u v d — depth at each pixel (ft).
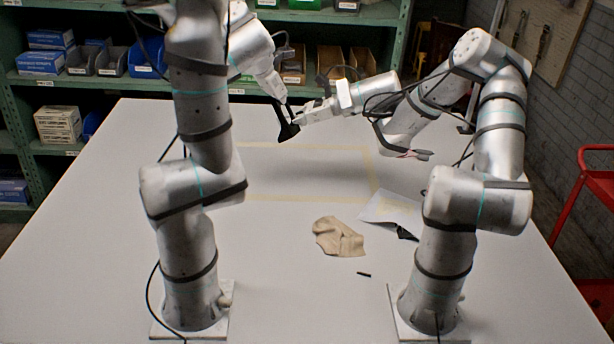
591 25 9.193
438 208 3.051
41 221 4.516
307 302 3.893
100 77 7.044
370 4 7.154
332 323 3.730
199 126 2.798
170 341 3.495
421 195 5.302
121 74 7.102
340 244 4.433
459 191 3.001
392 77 4.433
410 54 16.296
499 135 3.209
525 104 3.404
